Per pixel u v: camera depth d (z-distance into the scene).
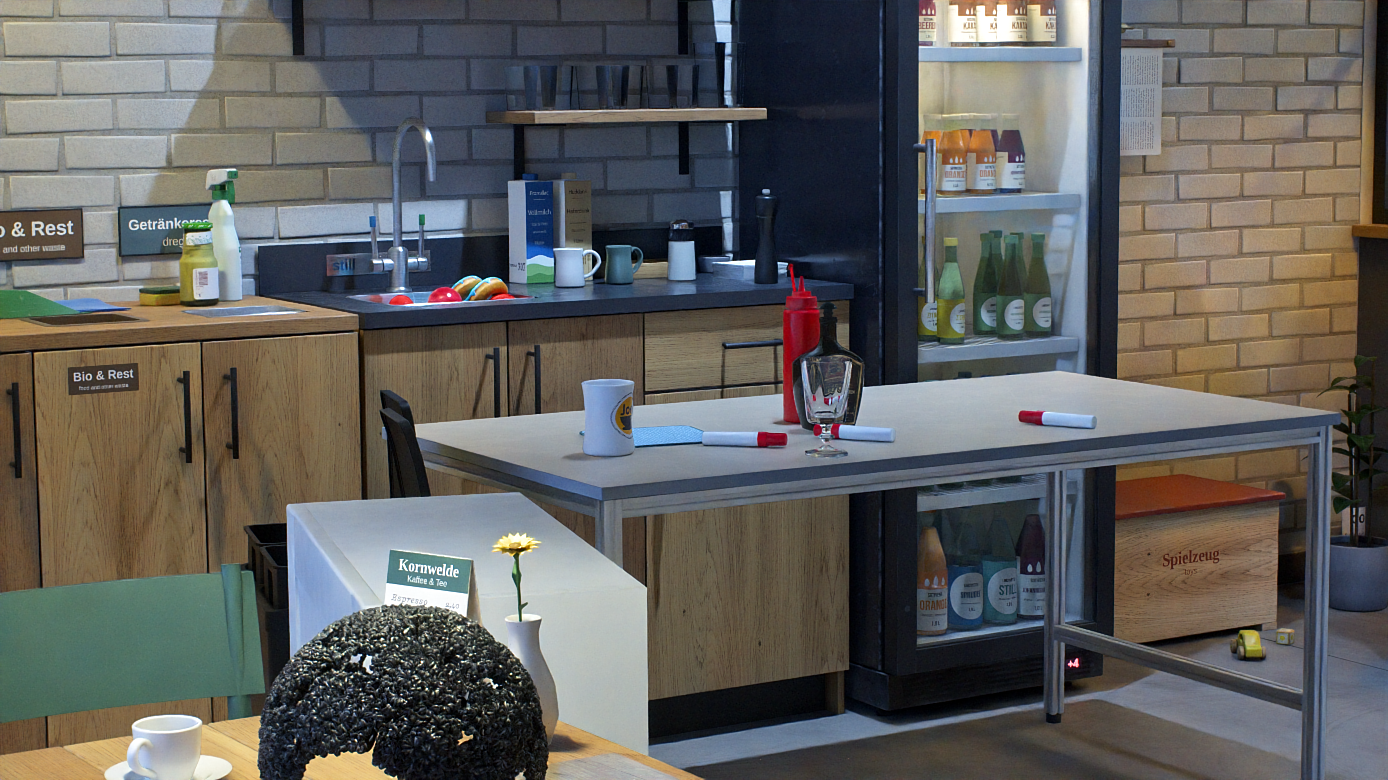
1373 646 6.185
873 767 5.137
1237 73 6.657
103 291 5.126
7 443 4.494
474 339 4.988
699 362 5.264
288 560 3.751
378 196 5.419
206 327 4.666
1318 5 6.784
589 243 5.572
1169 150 6.561
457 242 5.517
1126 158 6.488
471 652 2.153
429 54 5.449
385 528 3.543
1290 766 5.121
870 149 5.381
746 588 5.380
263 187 5.282
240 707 3.009
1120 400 4.939
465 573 2.537
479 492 5.027
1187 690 5.758
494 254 5.566
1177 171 6.586
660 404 4.928
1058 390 5.102
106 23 5.075
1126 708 5.599
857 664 5.557
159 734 2.297
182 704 4.713
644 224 5.770
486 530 3.521
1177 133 6.573
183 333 4.644
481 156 5.536
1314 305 6.884
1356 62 6.879
